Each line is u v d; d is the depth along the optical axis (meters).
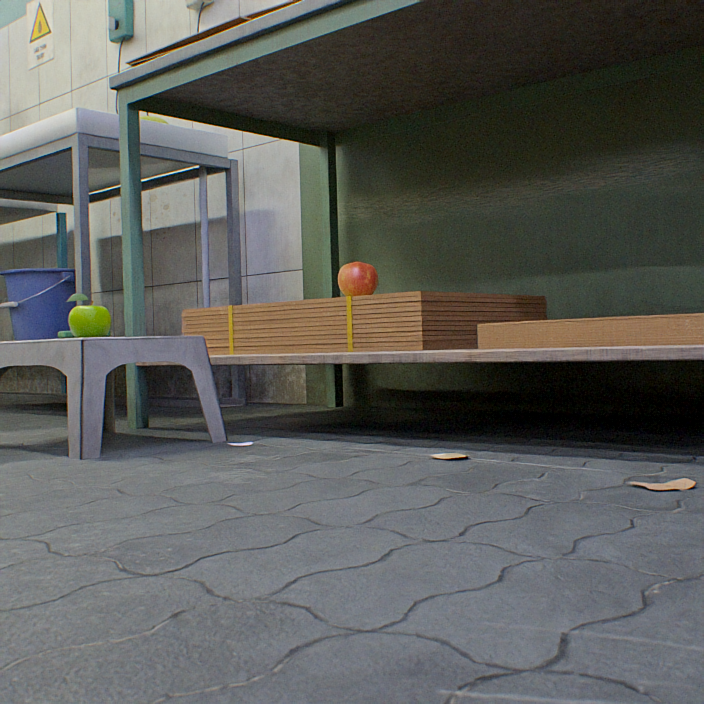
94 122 2.375
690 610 0.565
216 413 1.688
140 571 0.712
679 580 0.636
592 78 1.993
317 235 2.625
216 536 0.838
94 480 1.224
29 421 2.320
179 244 3.059
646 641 0.511
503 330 1.525
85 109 2.355
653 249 1.951
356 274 1.801
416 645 0.519
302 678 0.472
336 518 0.909
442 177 2.321
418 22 1.663
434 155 2.336
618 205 2.002
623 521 0.847
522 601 0.600
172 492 1.104
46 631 0.562
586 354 1.282
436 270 2.343
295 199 2.681
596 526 0.829
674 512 0.881
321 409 2.451
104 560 0.753
